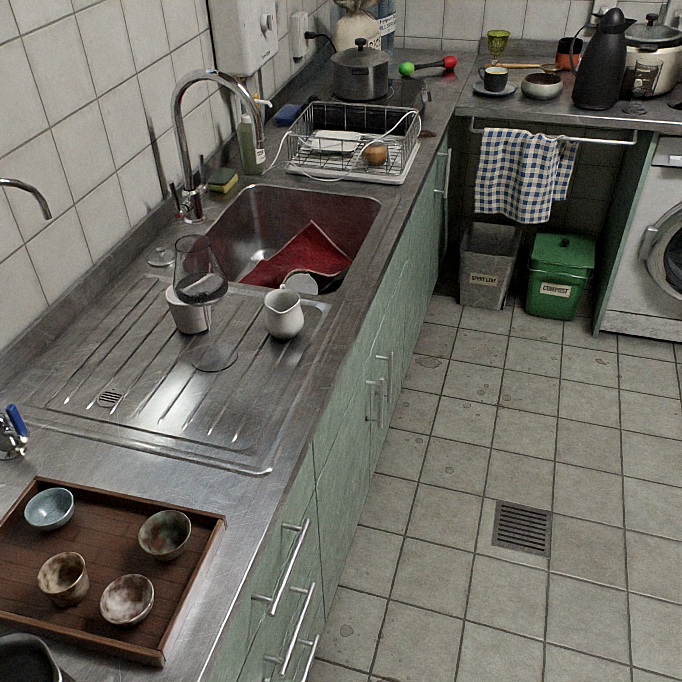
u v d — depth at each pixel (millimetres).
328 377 1158
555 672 1601
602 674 1596
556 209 2866
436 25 2547
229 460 1015
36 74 1123
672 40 2034
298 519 1173
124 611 820
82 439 1059
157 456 1028
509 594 1755
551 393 2331
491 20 2482
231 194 1695
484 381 2385
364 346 1485
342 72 1975
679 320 2449
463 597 1751
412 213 1817
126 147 1400
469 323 2647
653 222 2244
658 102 2109
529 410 2269
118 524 925
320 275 1523
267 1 1716
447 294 2803
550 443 2153
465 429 2208
